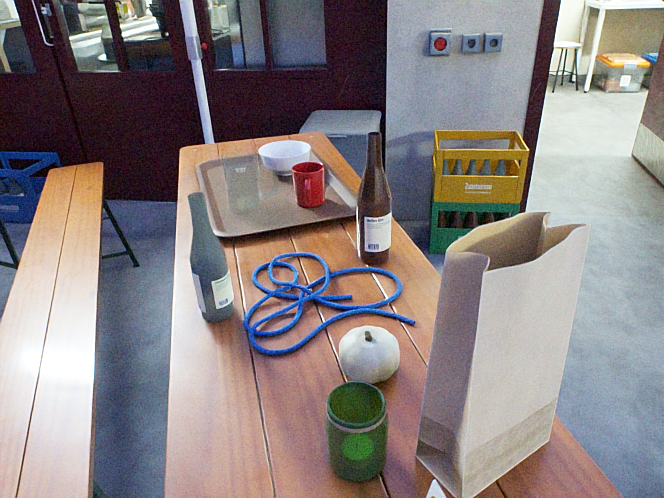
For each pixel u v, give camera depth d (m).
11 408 1.097
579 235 0.483
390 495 0.564
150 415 1.673
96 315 1.386
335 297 0.889
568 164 3.515
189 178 1.441
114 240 2.776
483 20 2.294
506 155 2.211
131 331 2.067
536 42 2.307
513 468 0.587
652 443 1.504
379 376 0.690
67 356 1.240
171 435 0.647
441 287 0.471
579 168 3.442
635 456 1.467
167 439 0.642
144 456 1.532
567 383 1.726
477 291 0.466
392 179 2.750
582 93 5.269
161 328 2.077
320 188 1.214
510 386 0.508
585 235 0.486
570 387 1.710
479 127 2.538
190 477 0.593
